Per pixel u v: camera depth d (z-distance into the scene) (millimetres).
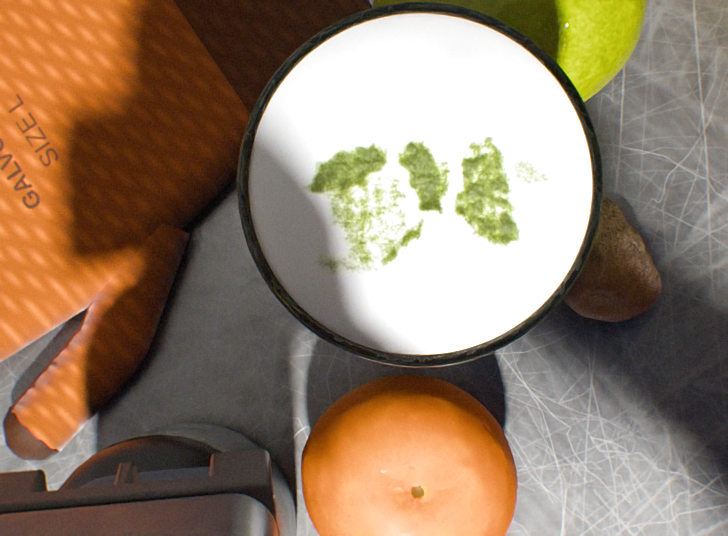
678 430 498
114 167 480
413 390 455
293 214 358
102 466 405
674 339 500
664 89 504
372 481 444
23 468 498
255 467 299
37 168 479
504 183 356
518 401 499
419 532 445
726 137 503
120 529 271
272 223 360
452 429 448
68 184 479
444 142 357
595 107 504
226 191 502
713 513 496
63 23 483
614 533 496
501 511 451
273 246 361
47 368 485
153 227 481
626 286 476
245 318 500
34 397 481
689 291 500
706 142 503
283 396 499
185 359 499
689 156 503
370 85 359
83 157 480
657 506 497
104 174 480
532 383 499
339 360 499
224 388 499
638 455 497
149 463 403
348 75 360
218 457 306
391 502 444
